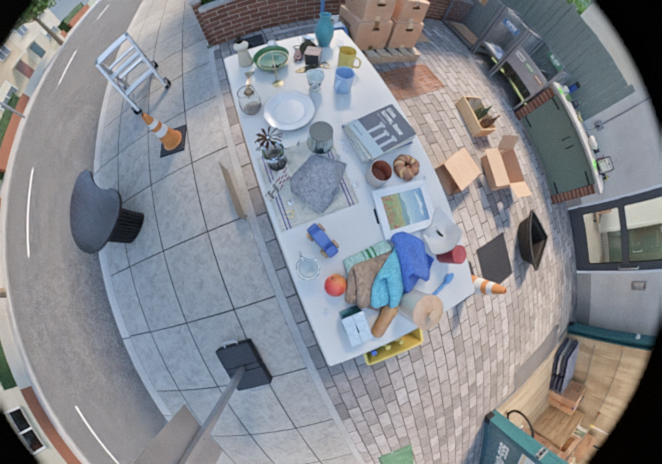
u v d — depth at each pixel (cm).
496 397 128.2
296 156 74.1
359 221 71.9
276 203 72.1
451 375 133.4
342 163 73.6
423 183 72.2
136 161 150.2
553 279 143.6
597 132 68.2
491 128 142.9
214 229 144.8
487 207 150.5
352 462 121.3
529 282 143.2
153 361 130.6
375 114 69.1
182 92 158.7
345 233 71.4
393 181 73.8
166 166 149.7
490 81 170.7
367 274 63.3
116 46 85.8
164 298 137.9
